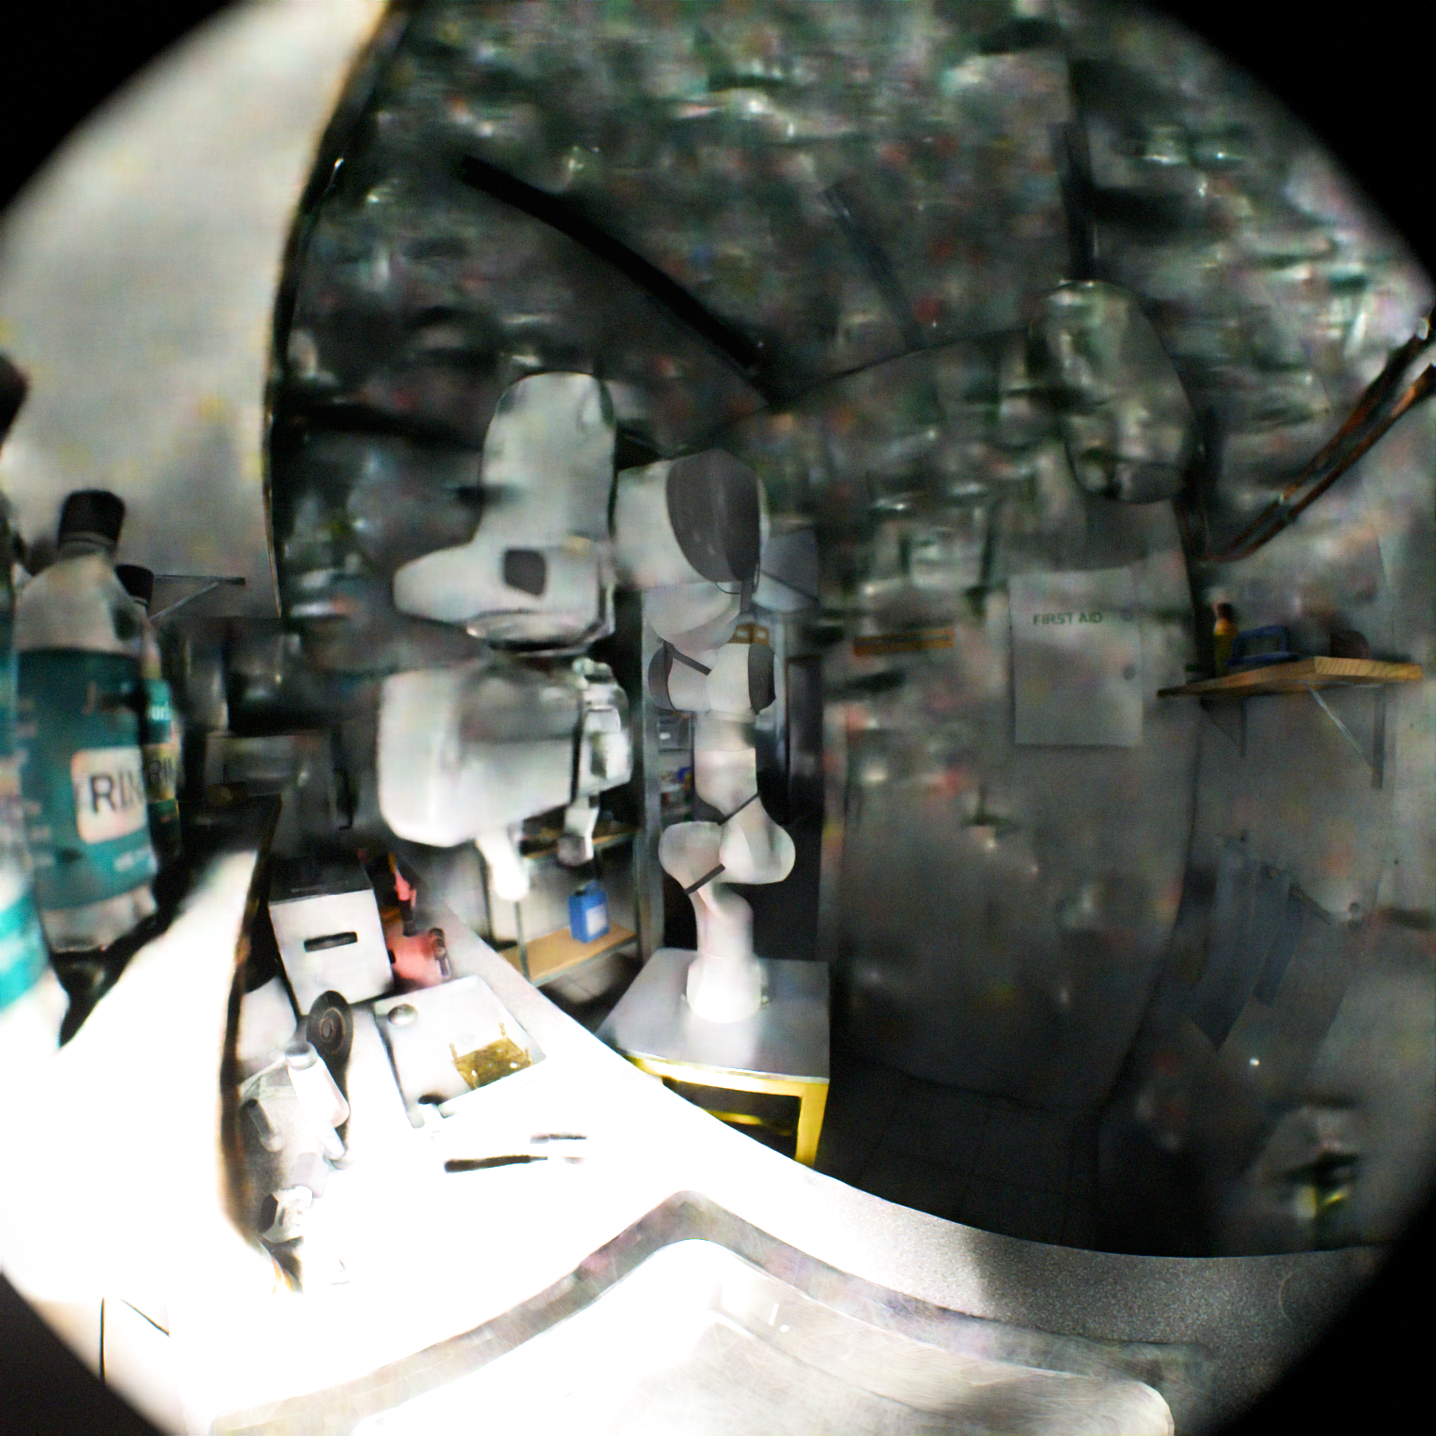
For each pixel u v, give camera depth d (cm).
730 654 64.4
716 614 46.5
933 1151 90.2
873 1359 11.4
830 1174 90.0
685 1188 29.7
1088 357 49.5
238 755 68.4
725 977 74.7
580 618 21.6
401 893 78.8
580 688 23.3
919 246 66.9
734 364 133.3
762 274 87.8
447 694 15.0
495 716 18.6
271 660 117.2
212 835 21.6
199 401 8.0
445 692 15.0
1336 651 16.0
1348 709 17.1
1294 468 18.5
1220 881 45.6
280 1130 23.4
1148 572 77.9
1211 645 61.8
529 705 20.7
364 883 56.6
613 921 240.4
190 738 59.0
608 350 121.7
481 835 20.2
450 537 170.5
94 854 6.2
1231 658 39.9
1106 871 90.3
